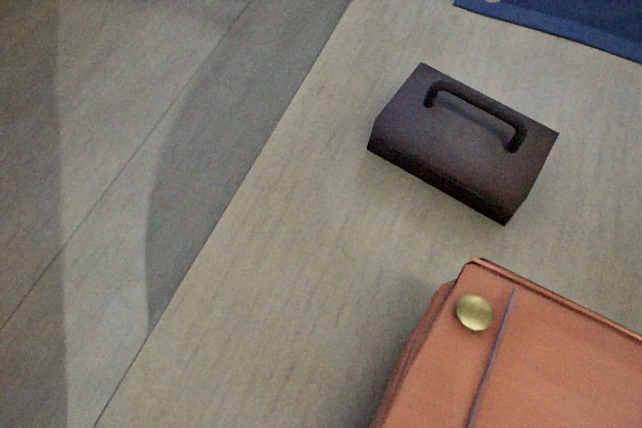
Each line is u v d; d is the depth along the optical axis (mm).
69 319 978
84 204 1095
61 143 1161
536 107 487
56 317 977
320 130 448
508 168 402
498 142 414
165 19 1377
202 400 334
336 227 404
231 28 1385
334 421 336
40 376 925
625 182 454
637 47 538
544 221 426
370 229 406
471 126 419
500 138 416
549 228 423
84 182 1120
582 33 541
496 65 508
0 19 1319
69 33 1320
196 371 342
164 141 1191
